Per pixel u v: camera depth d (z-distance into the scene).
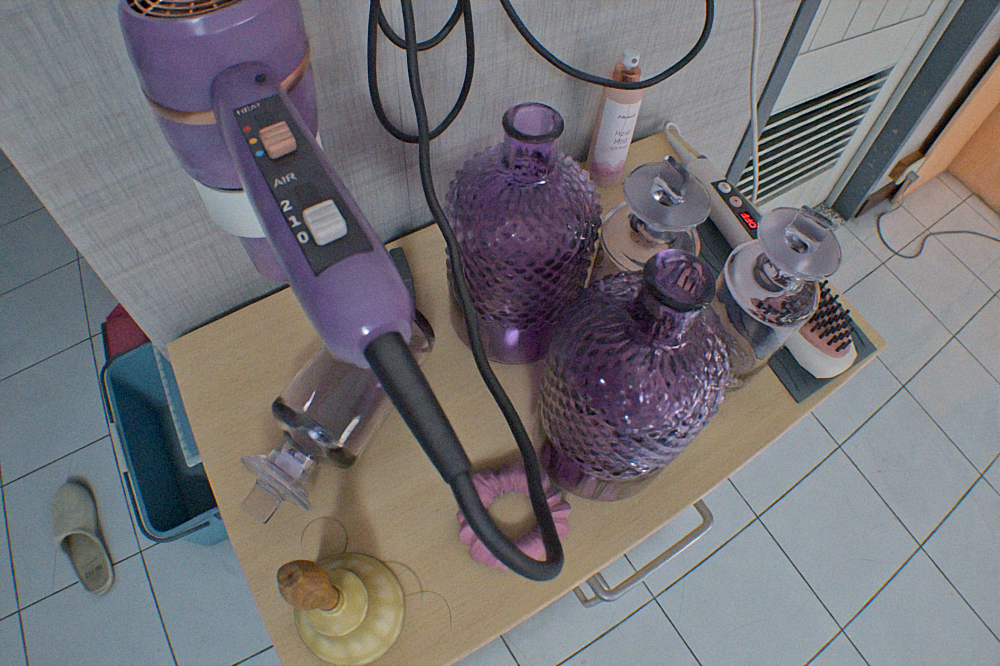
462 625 0.391
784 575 1.105
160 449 1.157
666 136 0.694
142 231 0.428
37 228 1.549
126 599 1.019
